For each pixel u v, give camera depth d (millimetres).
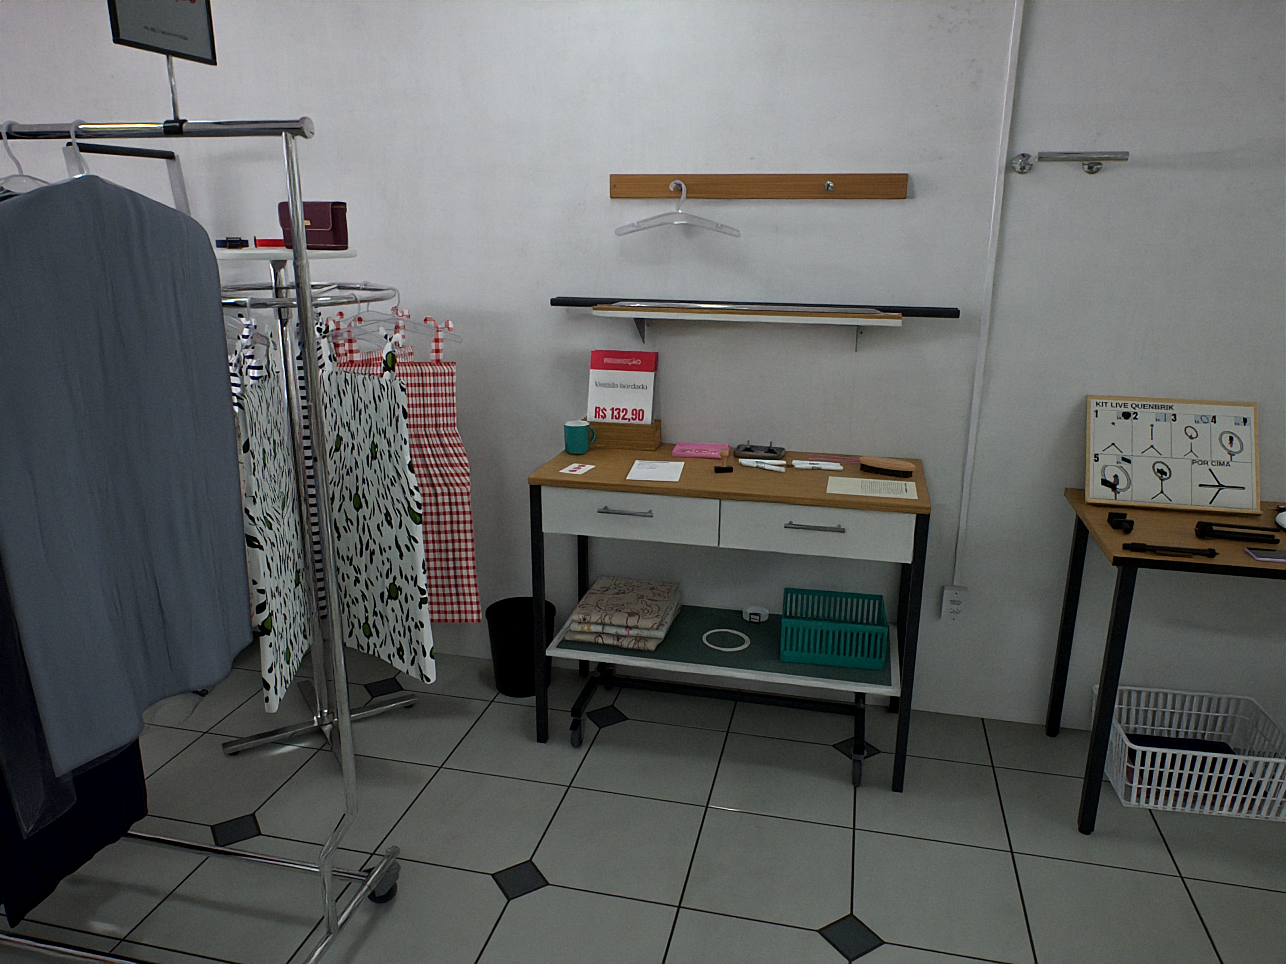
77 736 1633
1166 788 2552
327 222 2481
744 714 3057
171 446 1784
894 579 2986
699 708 3092
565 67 2788
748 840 2441
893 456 2880
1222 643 2806
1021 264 2648
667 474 2655
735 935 2119
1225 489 2546
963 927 2148
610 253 2910
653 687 2972
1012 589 2908
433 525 2796
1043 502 2814
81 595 1603
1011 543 2870
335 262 3132
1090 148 2530
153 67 3091
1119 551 2255
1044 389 2726
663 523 2589
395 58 2898
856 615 2911
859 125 2646
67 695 1608
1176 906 2218
